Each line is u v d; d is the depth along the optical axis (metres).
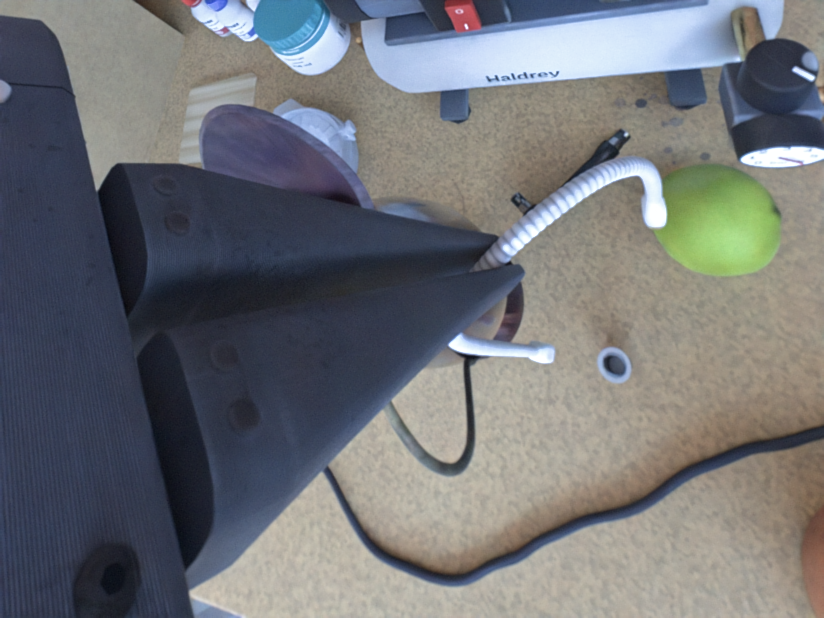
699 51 0.354
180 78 0.674
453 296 0.122
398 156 0.497
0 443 0.054
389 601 0.351
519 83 0.435
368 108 0.536
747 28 0.322
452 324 0.115
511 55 0.394
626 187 0.406
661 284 0.369
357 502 0.384
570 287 0.391
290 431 0.073
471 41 0.400
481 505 0.354
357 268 0.118
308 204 0.117
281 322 0.087
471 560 0.343
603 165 0.161
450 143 0.482
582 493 0.336
